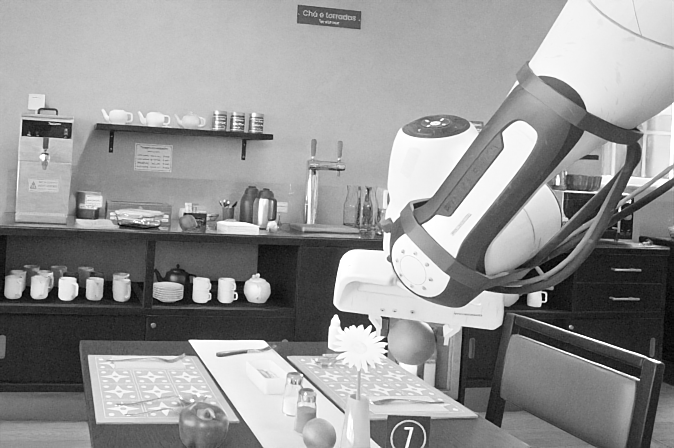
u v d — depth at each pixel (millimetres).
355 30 3705
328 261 3012
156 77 3509
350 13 3697
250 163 3594
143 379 1366
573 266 539
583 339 1495
